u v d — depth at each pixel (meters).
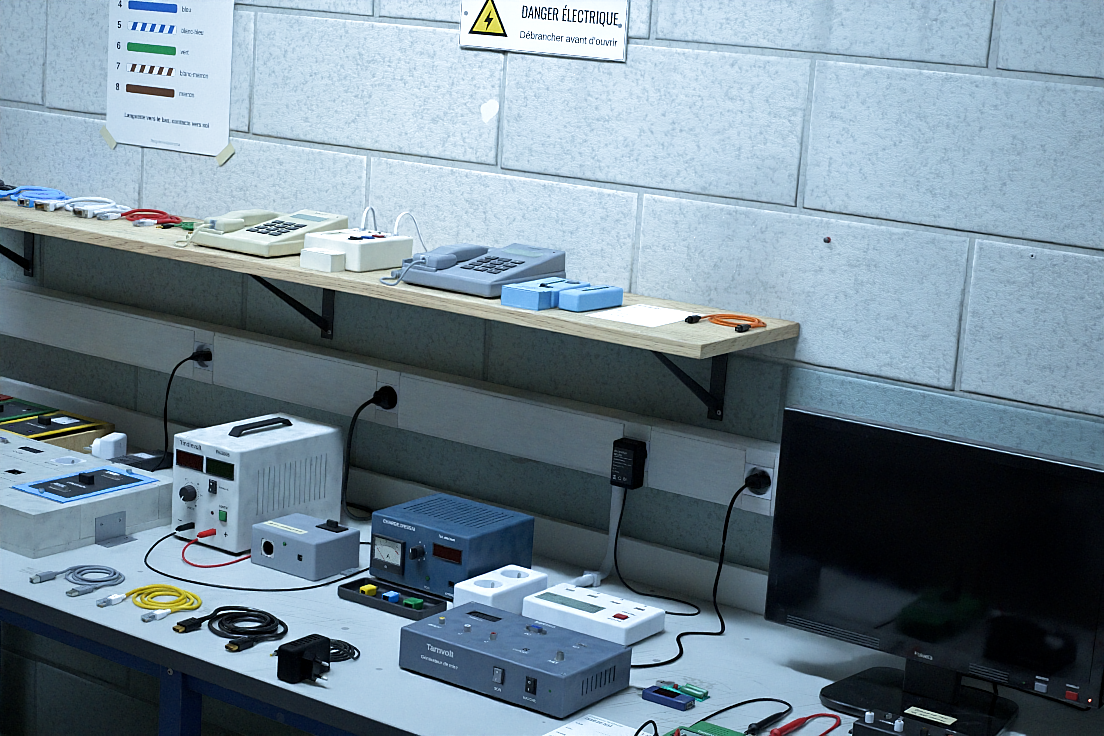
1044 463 2.248
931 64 2.504
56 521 2.769
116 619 2.523
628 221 2.795
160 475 2.988
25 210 3.243
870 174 2.568
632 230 2.793
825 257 2.621
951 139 2.497
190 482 2.853
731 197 2.695
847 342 2.618
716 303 2.727
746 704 2.376
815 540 2.433
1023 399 2.484
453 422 2.954
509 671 2.314
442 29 2.946
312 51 3.097
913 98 2.519
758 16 2.635
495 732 2.234
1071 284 2.429
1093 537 2.224
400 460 3.096
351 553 2.791
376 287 2.727
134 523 2.900
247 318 3.252
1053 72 2.409
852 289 2.604
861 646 2.619
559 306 2.619
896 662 2.564
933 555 2.343
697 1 2.686
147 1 3.292
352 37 3.047
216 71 3.219
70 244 3.481
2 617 2.680
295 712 2.321
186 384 3.354
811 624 2.452
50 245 3.512
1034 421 2.481
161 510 2.943
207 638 2.477
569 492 2.914
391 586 2.694
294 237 2.928
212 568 2.763
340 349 3.142
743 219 2.686
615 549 2.768
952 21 2.477
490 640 2.377
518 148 2.889
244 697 2.424
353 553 2.795
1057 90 2.408
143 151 3.349
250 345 3.178
